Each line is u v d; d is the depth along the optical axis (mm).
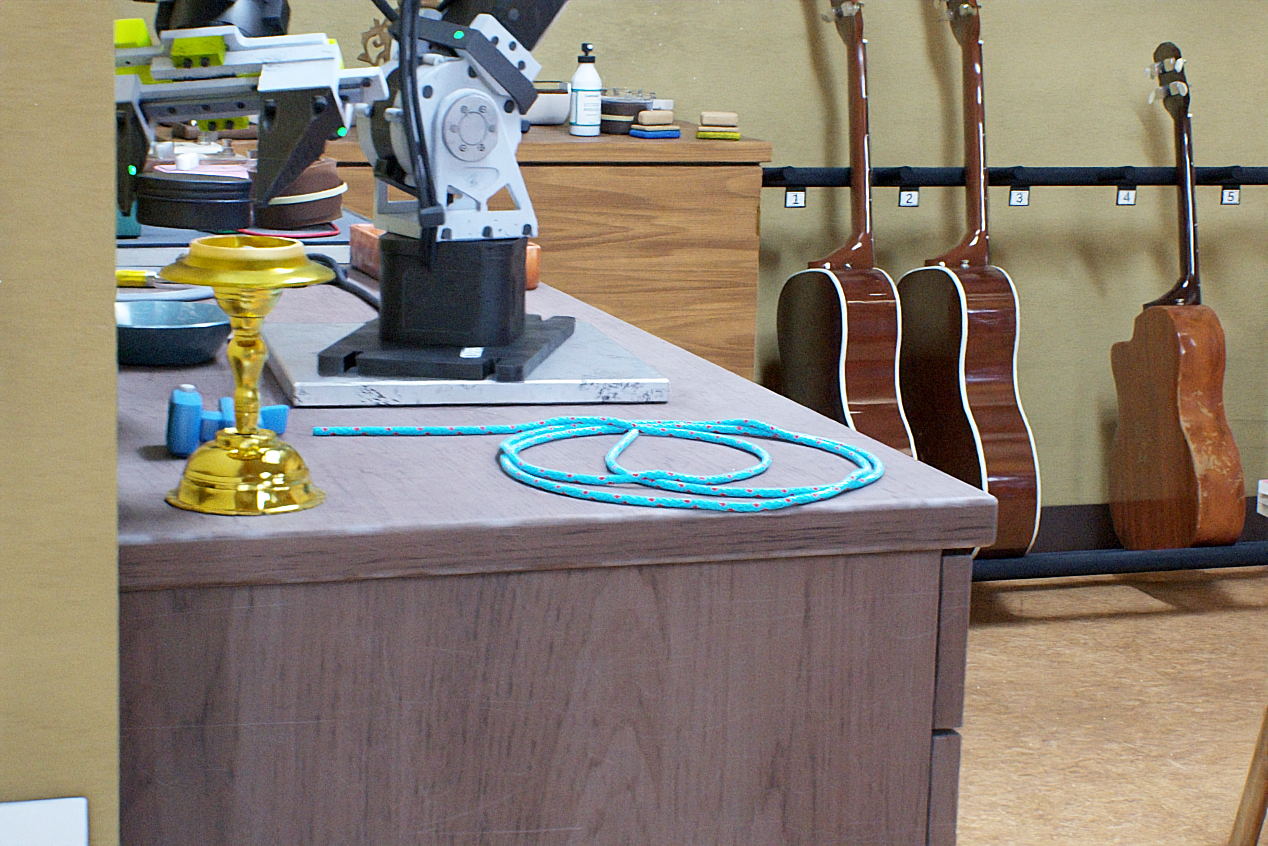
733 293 4077
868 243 4323
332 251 2438
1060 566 4289
